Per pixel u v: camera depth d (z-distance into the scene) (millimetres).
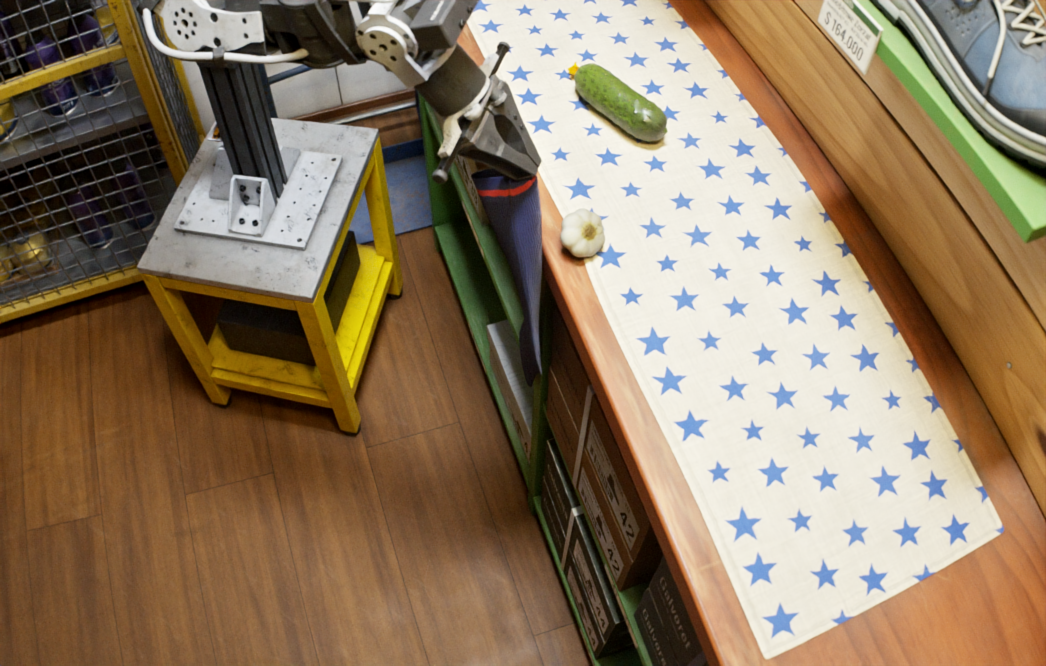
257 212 1356
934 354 804
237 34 745
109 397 1714
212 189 1365
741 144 982
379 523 1549
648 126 950
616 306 852
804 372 799
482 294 1738
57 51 1425
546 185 949
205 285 1318
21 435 1657
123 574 1480
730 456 751
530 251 876
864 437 753
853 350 811
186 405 1702
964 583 657
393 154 2057
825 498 720
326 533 1538
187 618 1432
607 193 940
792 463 743
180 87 1907
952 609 644
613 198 936
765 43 1028
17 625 1401
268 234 1336
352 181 1410
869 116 856
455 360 1754
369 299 1665
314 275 1298
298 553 1514
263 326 1513
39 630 1399
